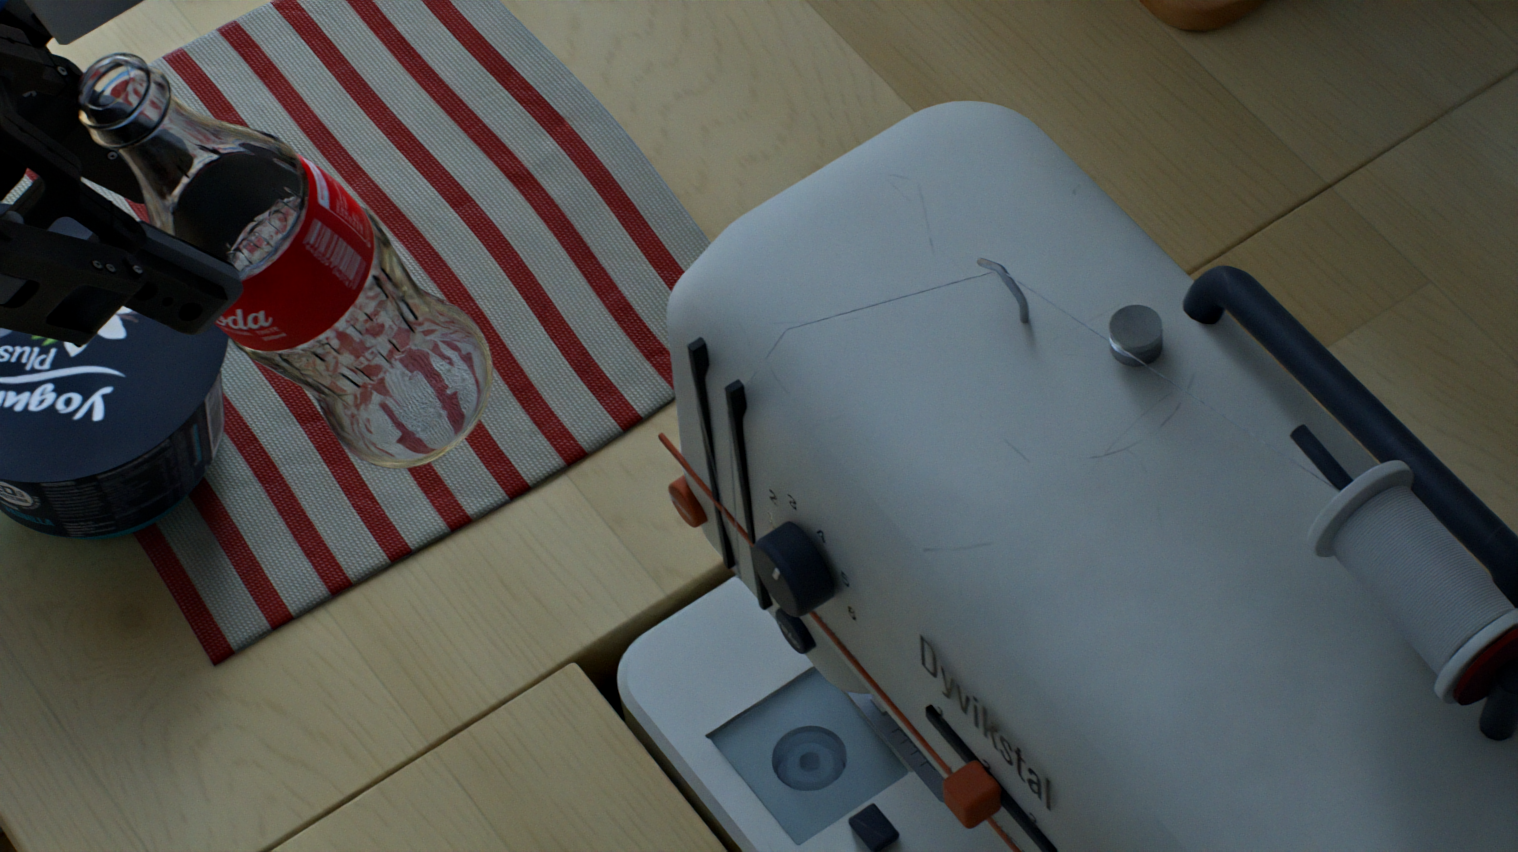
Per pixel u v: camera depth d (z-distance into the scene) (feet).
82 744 4.049
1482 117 4.367
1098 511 3.277
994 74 4.472
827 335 3.413
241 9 4.643
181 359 4.080
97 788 4.016
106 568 4.179
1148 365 3.361
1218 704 3.155
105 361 4.088
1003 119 3.557
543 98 4.509
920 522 3.305
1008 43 4.498
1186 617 3.206
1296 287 4.251
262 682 4.074
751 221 3.516
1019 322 3.402
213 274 3.400
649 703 4.014
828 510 3.386
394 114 4.519
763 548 3.437
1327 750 3.120
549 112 4.496
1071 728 3.187
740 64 4.518
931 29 4.522
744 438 3.480
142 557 4.183
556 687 4.036
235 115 4.541
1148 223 4.323
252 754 4.022
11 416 4.057
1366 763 3.109
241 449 4.253
